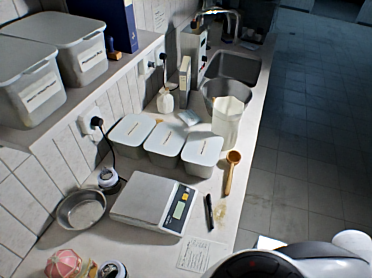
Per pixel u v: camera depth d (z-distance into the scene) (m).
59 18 0.494
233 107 1.014
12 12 0.466
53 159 0.689
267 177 2.068
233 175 0.970
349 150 2.446
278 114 2.740
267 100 2.918
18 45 0.395
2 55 0.367
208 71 1.680
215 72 1.914
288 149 2.348
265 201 1.893
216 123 0.956
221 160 1.020
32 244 0.683
